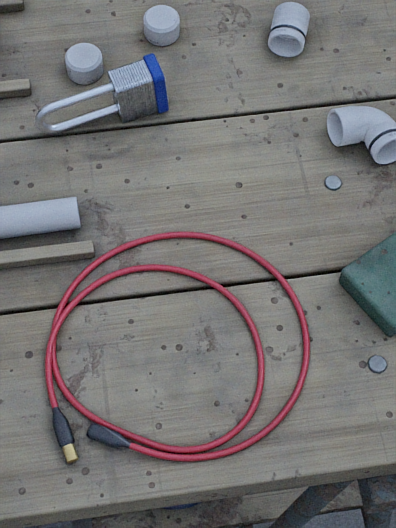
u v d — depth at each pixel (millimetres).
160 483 731
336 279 811
